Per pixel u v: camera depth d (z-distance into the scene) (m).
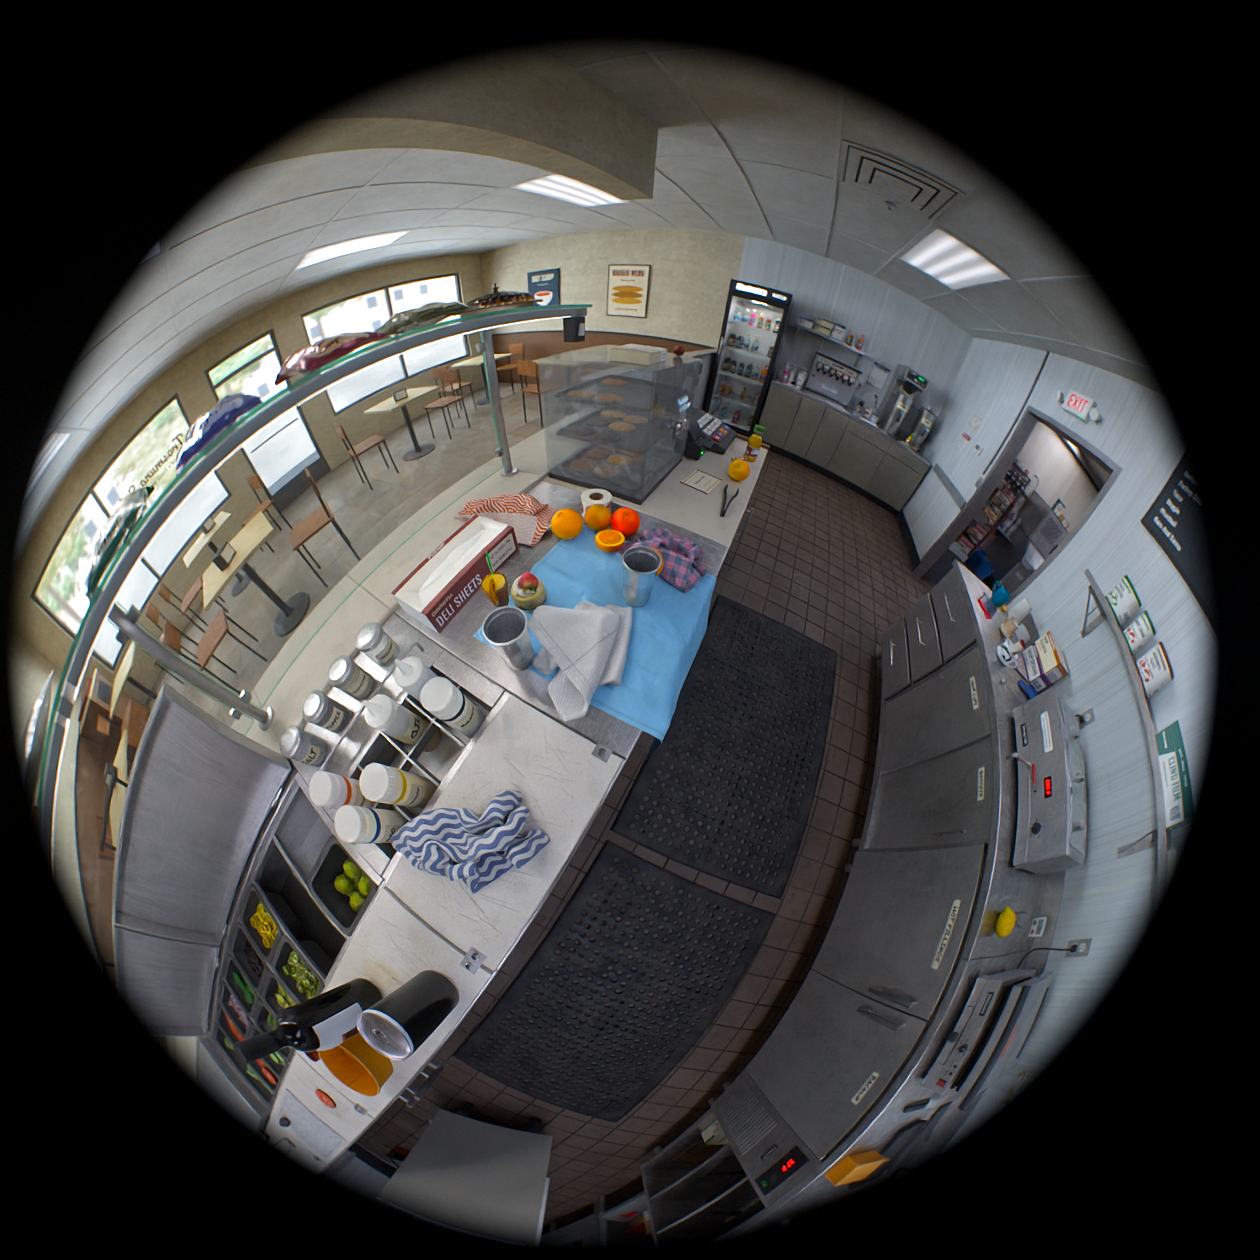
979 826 0.468
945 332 1.005
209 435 0.104
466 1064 0.478
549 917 0.993
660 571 0.704
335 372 0.188
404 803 0.421
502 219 1.189
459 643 0.627
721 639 1.718
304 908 0.365
